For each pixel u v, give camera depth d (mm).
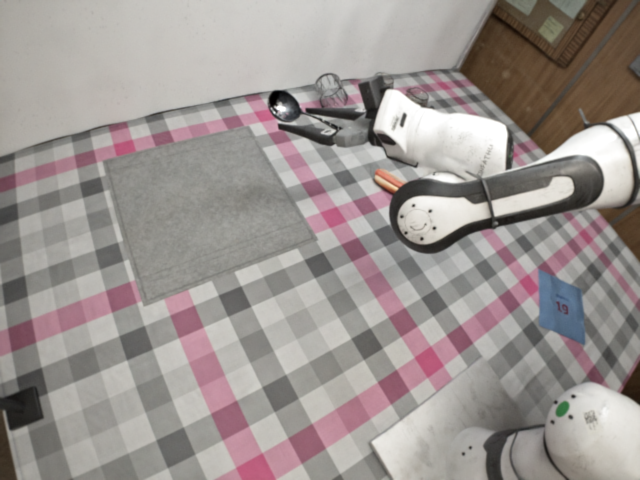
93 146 797
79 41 638
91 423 498
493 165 424
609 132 333
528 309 822
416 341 711
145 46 736
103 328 585
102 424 502
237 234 753
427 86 1298
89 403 513
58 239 651
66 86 697
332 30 979
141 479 474
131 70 760
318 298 717
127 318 606
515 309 813
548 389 712
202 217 756
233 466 518
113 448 487
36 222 657
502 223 377
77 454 467
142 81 802
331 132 528
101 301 609
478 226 388
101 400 521
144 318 614
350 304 725
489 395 660
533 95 1524
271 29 879
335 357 657
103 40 666
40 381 508
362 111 589
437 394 641
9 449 1042
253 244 749
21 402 466
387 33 1091
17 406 448
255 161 880
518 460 426
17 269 596
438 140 451
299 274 737
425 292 782
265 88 1041
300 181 879
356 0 924
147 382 556
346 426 592
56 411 491
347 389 628
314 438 569
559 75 1378
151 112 893
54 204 689
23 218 654
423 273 810
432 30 1180
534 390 704
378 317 723
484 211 380
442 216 399
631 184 323
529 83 1517
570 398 326
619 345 827
